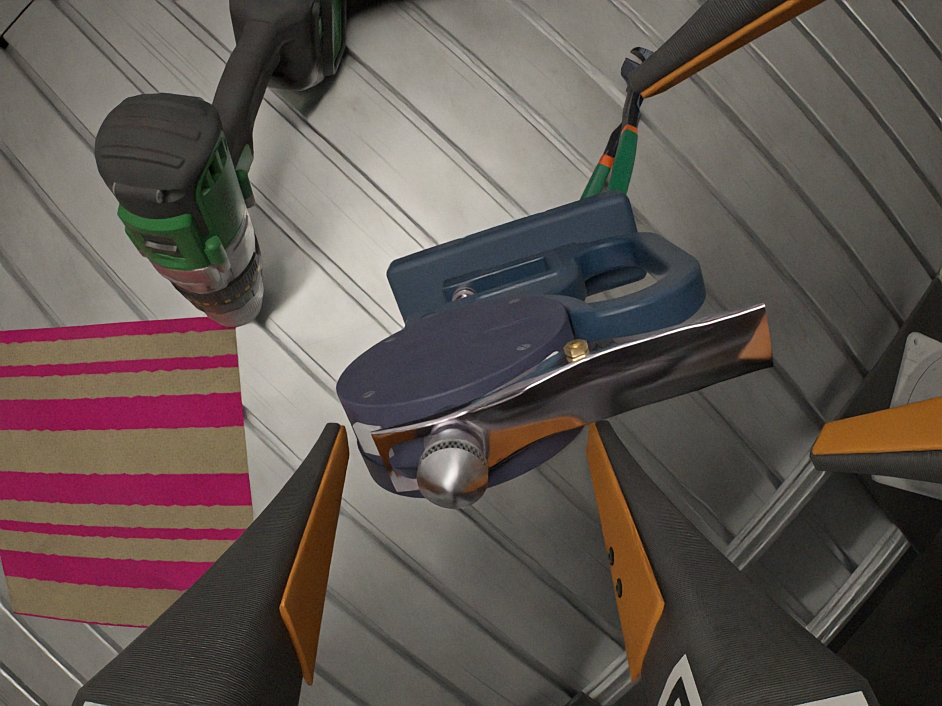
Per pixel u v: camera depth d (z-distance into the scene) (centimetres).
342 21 38.7
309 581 9.6
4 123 40.2
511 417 11.2
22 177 41.3
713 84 44.0
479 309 15.9
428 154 42.9
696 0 44.7
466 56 43.8
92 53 40.5
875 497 44.5
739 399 45.4
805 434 46.0
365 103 42.4
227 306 34.4
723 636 7.4
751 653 7.0
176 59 41.1
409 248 43.1
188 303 42.3
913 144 45.5
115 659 6.8
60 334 41.5
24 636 42.5
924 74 45.3
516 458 12.1
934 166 45.8
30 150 40.6
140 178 21.7
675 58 8.0
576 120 43.4
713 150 44.2
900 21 44.9
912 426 8.4
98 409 42.0
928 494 43.9
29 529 42.0
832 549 48.1
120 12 40.5
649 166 44.0
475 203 43.3
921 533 44.7
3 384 41.3
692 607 8.0
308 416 43.3
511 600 45.0
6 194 40.6
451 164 43.0
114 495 42.5
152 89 42.3
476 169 44.0
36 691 42.8
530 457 12.2
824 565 46.9
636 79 8.7
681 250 16.2
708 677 6.9
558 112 43.3
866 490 46.8
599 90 43.4
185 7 40.9
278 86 37.1
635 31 43.3
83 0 40.1
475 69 43.9
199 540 43.1
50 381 41.6
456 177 43.1
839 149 45.6
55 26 40.1
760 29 7.1
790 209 44.9
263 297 42.6
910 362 43.1
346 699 44.6
